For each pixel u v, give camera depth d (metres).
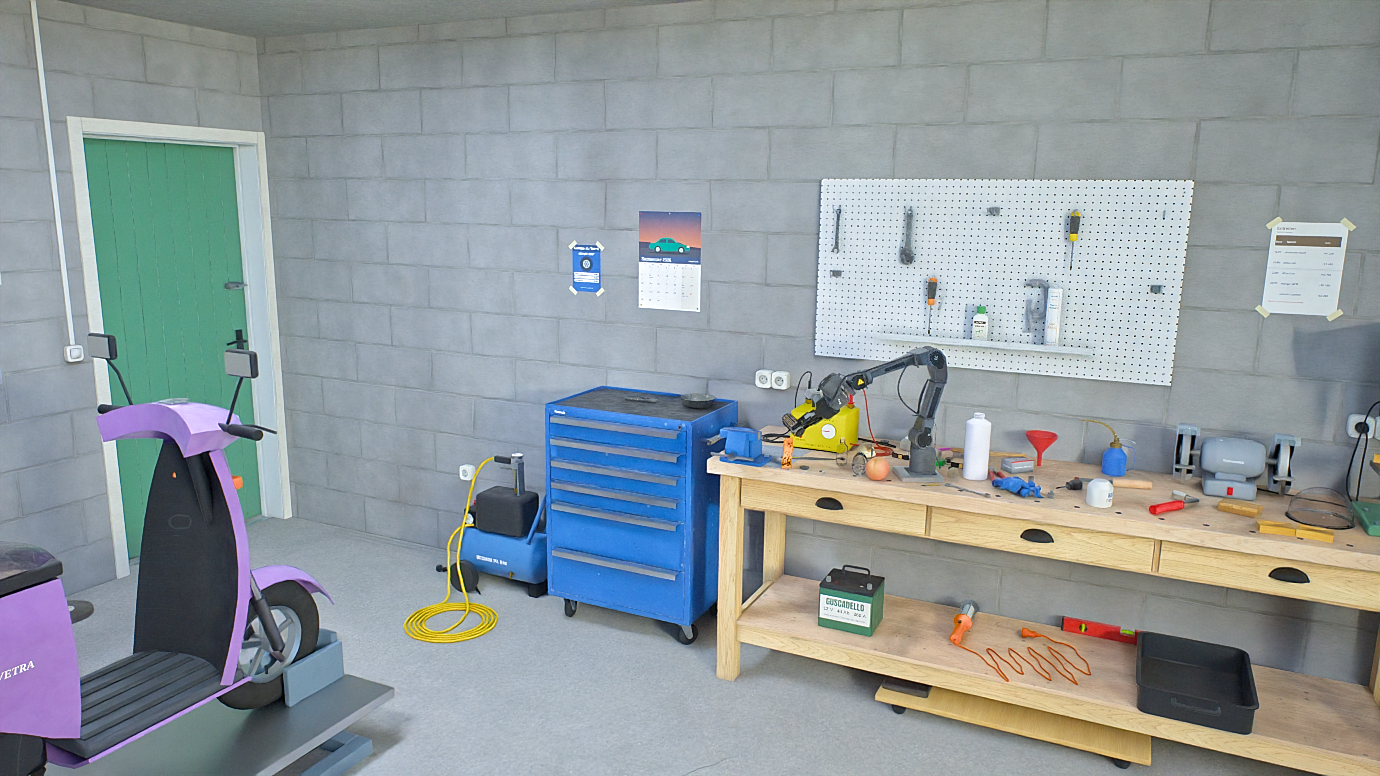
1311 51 2.971
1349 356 3.064
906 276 3.615
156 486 2.790
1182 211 3.178
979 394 3.595
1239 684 3.146
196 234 4.856
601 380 4.320
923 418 3.204
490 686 3.549
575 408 3.850
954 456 3.537
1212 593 3.360
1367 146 2.950
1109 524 2.879
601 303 4.251
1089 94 3.261
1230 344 3.204
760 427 4.015
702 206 3.957
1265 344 3.160
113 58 4.232
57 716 2.289
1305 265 3.073
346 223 4.825
